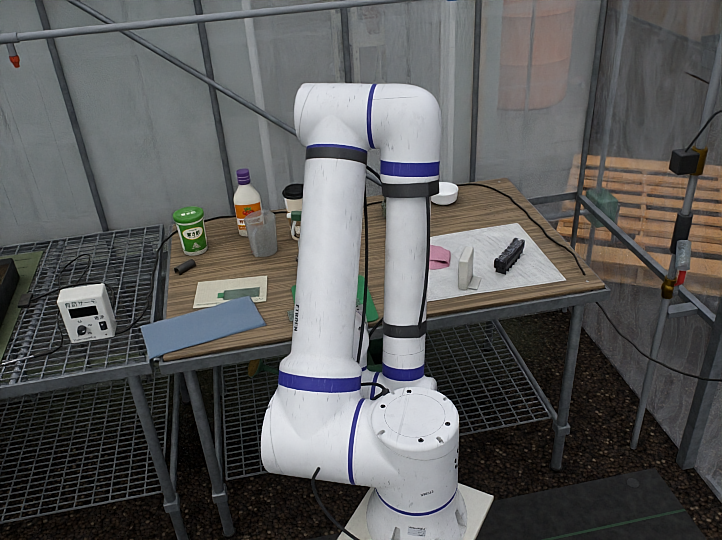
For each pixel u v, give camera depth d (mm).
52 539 2151
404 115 1225
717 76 1641
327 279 1247
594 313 2973
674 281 1950
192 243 2078
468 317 1801
